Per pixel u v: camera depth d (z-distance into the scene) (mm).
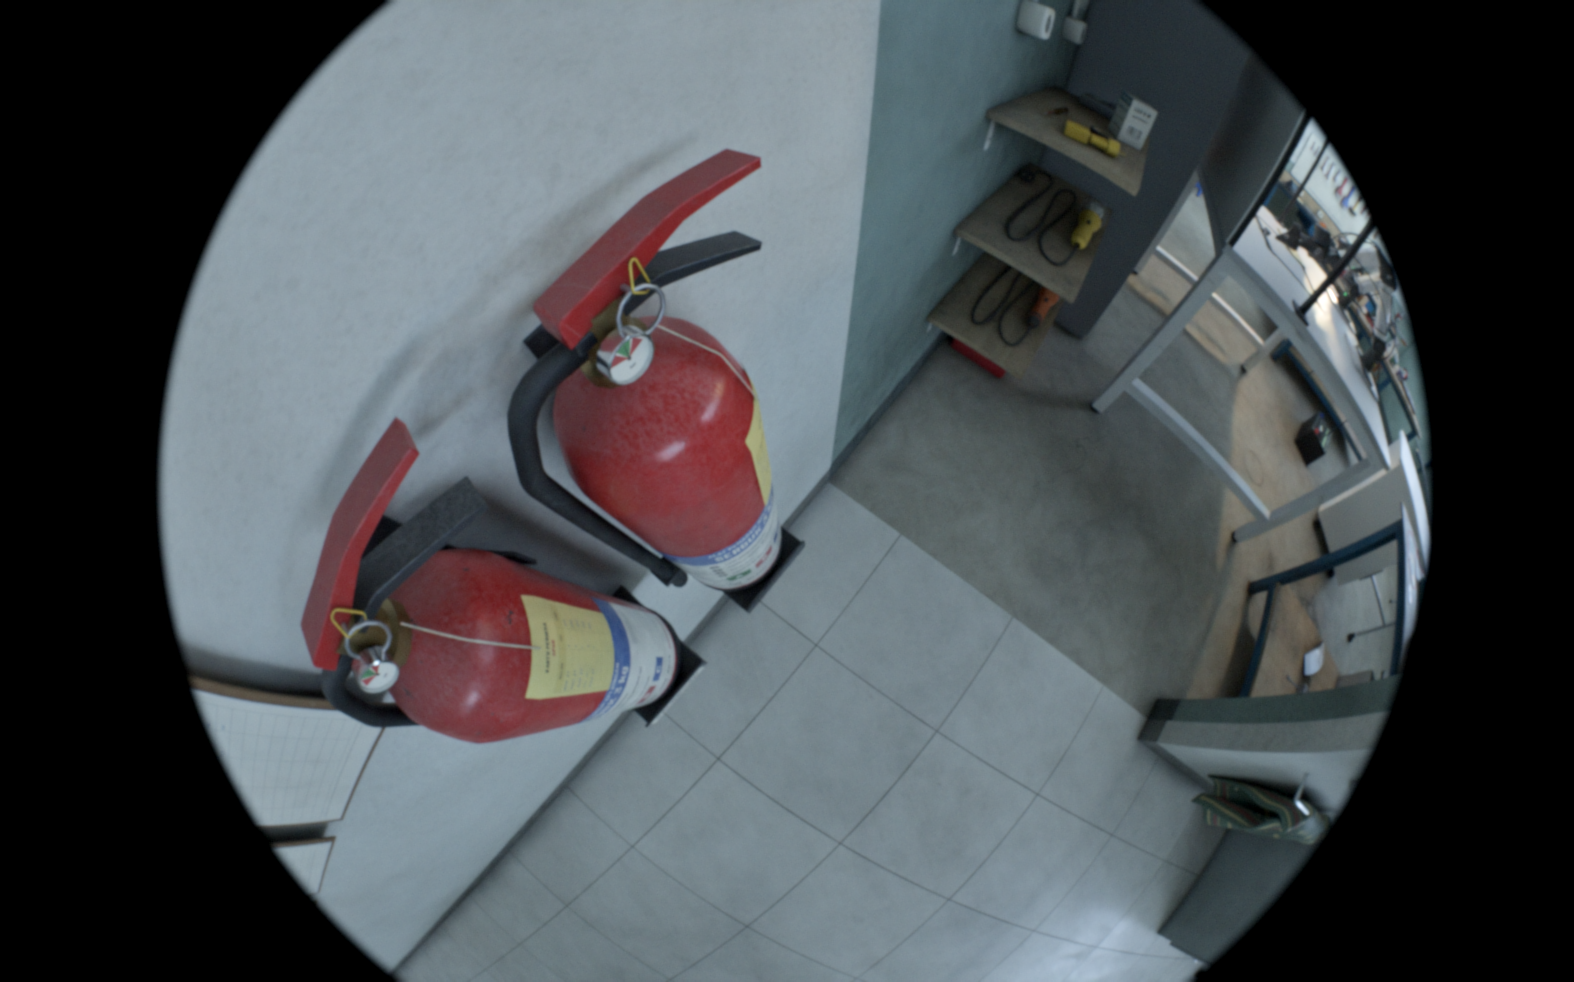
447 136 100
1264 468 1224
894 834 876
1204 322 1540
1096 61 552
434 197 117
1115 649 1023
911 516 1194
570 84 127
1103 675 998
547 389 162
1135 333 1468
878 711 1007
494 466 254
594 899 773
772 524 408
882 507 1205
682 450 207
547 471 305
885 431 1290
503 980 527
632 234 150
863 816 901
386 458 111
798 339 530
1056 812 855
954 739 969
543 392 162
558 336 153
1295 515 787
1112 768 884
